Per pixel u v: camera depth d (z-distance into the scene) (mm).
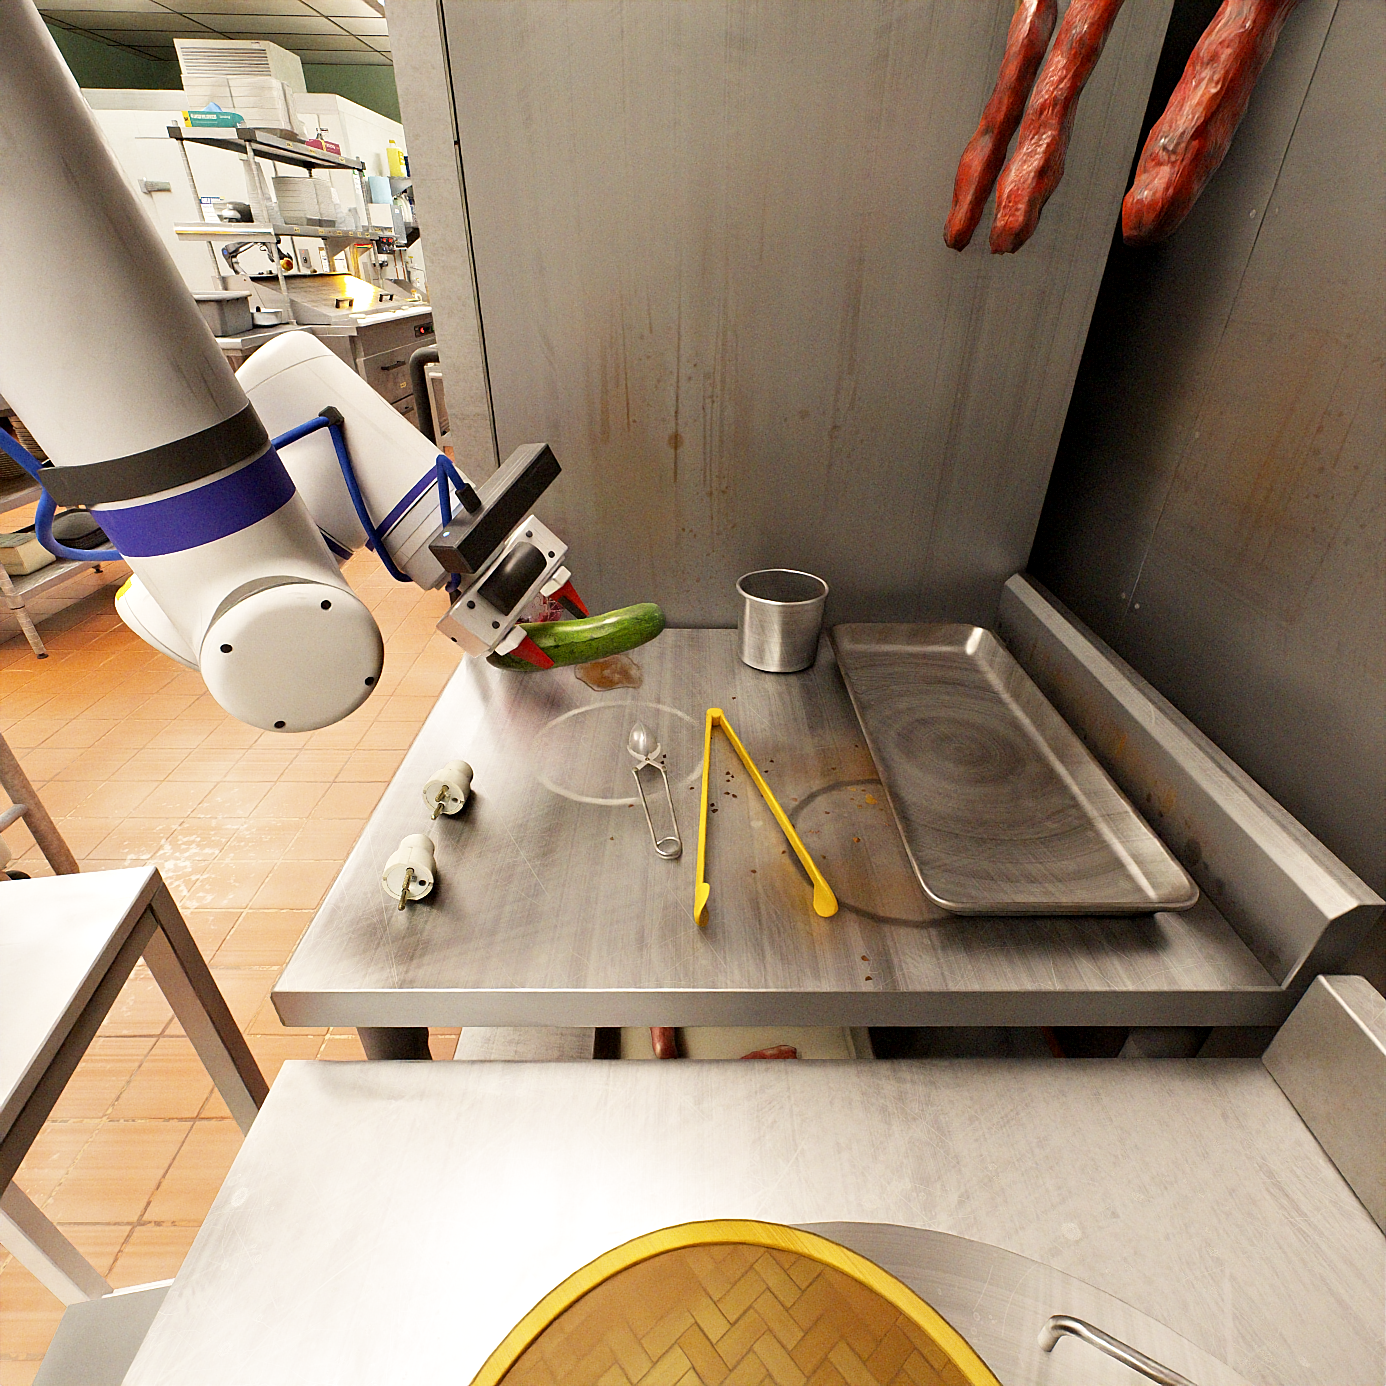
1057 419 829
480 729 737
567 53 660
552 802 640
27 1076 437
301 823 1901
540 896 546
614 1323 255
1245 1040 644
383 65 7706
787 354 790
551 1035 822
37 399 337
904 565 918
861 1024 500
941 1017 497
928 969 496
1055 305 769
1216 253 686
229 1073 684
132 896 554
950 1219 420
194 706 2377
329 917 527
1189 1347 368
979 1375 245
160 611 519
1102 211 727
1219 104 325
